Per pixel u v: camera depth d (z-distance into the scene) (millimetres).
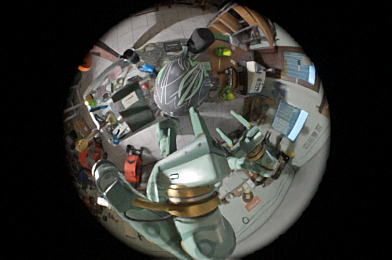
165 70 162
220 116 1845
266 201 618
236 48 302
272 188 771
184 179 60
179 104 218
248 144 151
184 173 63
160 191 266
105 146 850
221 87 491
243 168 221
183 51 252
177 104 216
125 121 318
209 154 57
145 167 1551
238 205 858
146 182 1183
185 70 164
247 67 349
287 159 903
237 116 188
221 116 1860
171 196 51
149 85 298
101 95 155
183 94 195
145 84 251
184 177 61
